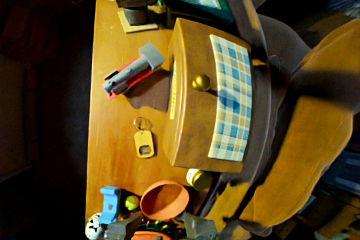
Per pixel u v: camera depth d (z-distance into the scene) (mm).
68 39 1101
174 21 154
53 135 1355
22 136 1442
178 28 111
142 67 193
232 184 145
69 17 914
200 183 180
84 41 1038
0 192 1975
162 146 233
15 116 1304
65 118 1253
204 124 121
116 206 260
